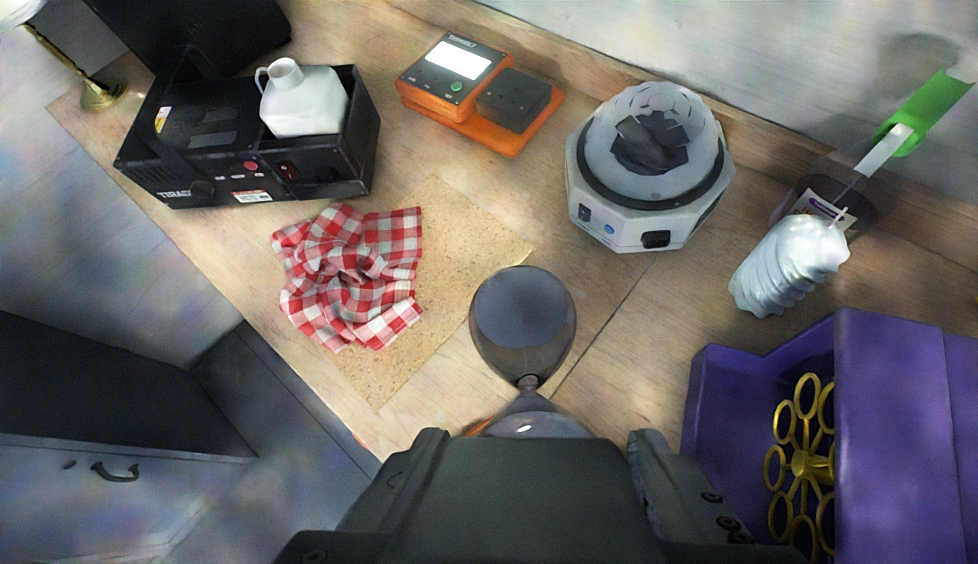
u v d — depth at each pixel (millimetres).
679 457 133
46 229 1011
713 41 539
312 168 607
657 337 528
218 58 796
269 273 640
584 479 62
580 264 584
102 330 1239
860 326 309
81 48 893
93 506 967
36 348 999
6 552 861
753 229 575
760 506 426
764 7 475
